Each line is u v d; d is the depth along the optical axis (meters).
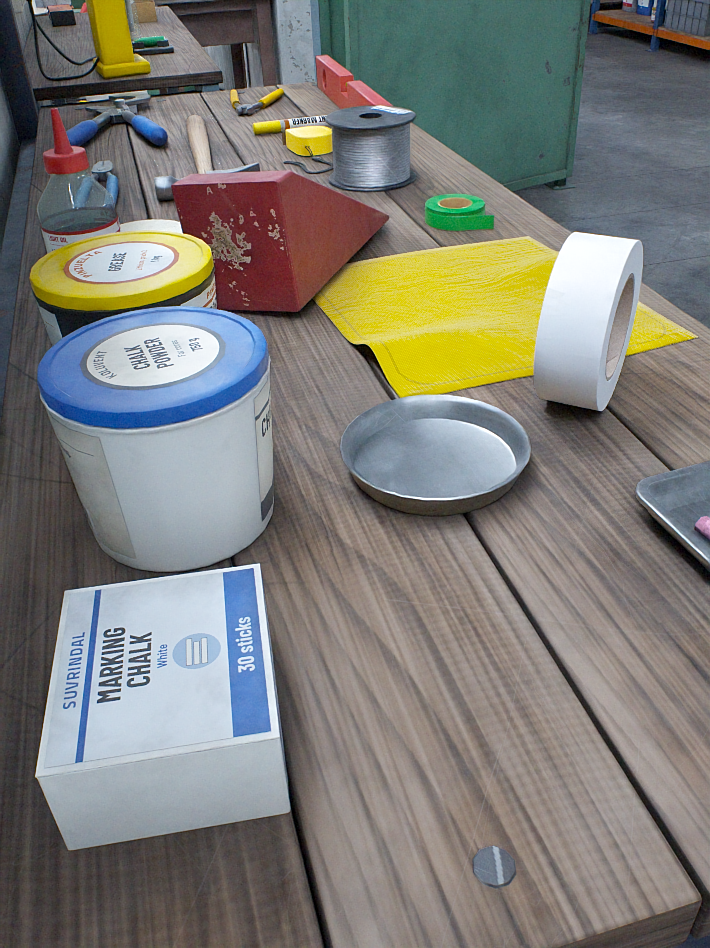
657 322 0.697
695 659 0.405
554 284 0.531
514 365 0.646
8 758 0.374
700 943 0.389
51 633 0.435
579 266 0.529
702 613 0.430
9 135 1.359
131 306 0.542
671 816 0.339
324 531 0.494
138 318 0.486
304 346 0.688
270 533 0.495
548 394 0.569
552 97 3.349
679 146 4.124
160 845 0.337
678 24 5.906
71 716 0.329
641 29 6.275
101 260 0.590
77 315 0.547
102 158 1.181
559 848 0.330
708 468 0.502
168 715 0.328
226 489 0.447
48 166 0.660
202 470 0.431
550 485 0.523
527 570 0.461
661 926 0.314
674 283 2.800
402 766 0.363
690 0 5.740
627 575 0.455
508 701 0.389
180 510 0.441
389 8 2.810
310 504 0.516
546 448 0.556
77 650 0.357
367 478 0.531
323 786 0.357
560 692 0.392
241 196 0.678
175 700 0.333
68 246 0.613
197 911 0.315
